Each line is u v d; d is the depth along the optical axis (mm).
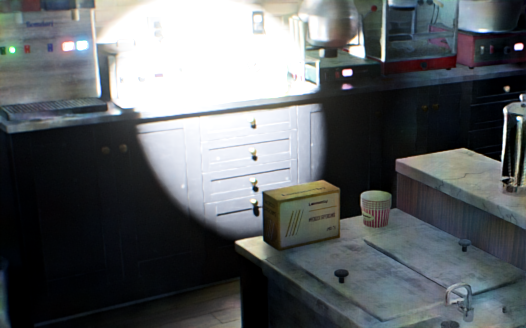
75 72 3957
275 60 4368
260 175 4514
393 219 2970
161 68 4181
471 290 2303
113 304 4305
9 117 3714
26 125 3715
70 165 3923
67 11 3860
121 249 4178
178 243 4352
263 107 4399
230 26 4758
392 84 4777
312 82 4695
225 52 4784
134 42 4211
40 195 3884
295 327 2561
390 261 2643
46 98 3916
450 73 5094
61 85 3937
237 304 4420
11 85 3814
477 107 5245
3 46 3745
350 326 2305
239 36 4806
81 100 3968
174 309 4335
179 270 4464
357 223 2919
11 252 4008
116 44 4164
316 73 4611
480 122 5306
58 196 3932
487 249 2752
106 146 3986
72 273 4076
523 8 5974
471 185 2810
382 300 2379
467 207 2786
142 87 4154
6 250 4071
